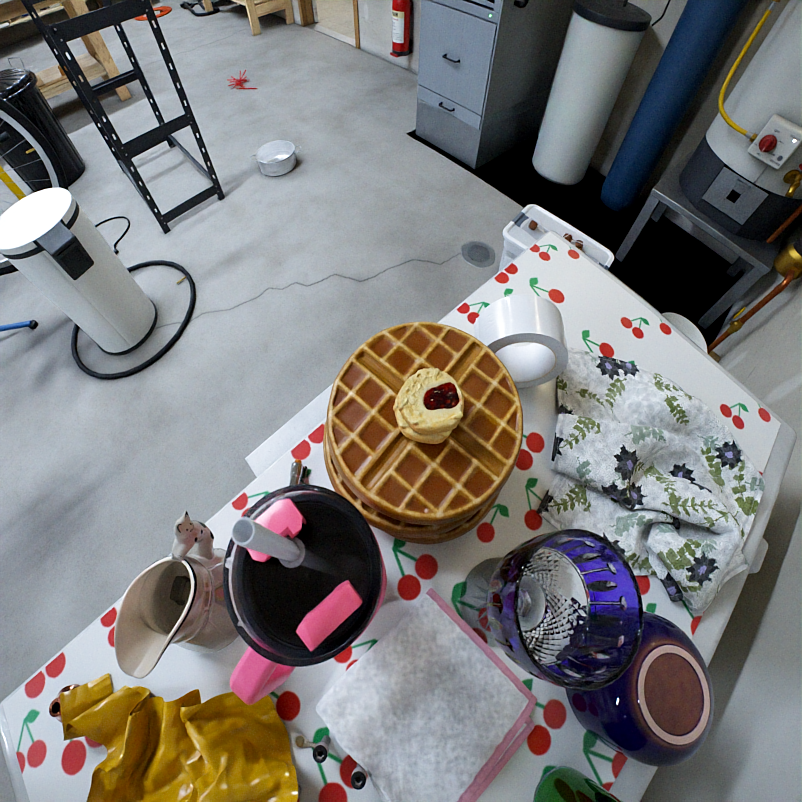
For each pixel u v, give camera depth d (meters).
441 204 1.920
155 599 0.287
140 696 0.294
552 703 0.302
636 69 1.649
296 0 3.207
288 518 0.172
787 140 0.983
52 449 1.276
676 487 0.357
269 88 2.633
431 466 0.293
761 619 0.410
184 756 0.265
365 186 1.988
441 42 1.704
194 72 2.855
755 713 0.332
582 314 0.507
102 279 1.222
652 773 0.275
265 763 0.261
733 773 0.307
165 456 1.279
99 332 1.341
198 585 0.262
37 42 3.564
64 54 1.096
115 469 1.249
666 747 0.224
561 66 1.624
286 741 0.285
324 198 1.938
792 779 0.262
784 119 0.987
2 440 1.286
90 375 1.430
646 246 1.838
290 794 0.246
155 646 0.240
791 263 1.004
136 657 0.230
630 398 0.439
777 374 0.811
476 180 2.036
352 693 0.301
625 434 0.381
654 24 1.376
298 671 0.314
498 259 1.737
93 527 1.152
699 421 0.401
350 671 0.310
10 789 0.807
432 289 1.639
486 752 0.280
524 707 0.296
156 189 2.025
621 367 0.464
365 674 0.309
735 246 1.292
